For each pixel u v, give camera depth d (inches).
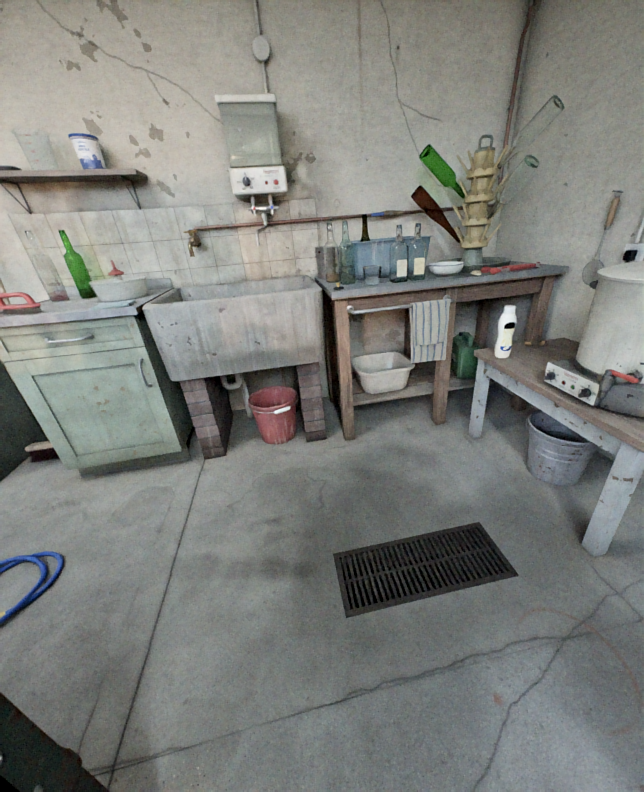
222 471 66.34
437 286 60.12
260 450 72.20
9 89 56.49
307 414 70.60
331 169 69.81
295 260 75.82
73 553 51.10
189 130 62.79
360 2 60.04
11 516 59.42
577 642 36.13
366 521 52.48
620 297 36.98
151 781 29.16
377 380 74.49
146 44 57.18
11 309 53.40
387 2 60.75
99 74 57.64
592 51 55.63
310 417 71.07
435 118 69.58
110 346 55.60
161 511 57.66
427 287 59.84
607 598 39.85
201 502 58.82
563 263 65.40
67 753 18.13
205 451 69.61
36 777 15.95
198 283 73.96
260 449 72.54
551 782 27.63
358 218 74.92
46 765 16.72
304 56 61.55
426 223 78.31
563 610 38.89
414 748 29.74
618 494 39.63
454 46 65.27
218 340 58.02
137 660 37.29
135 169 58.71
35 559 49.71
